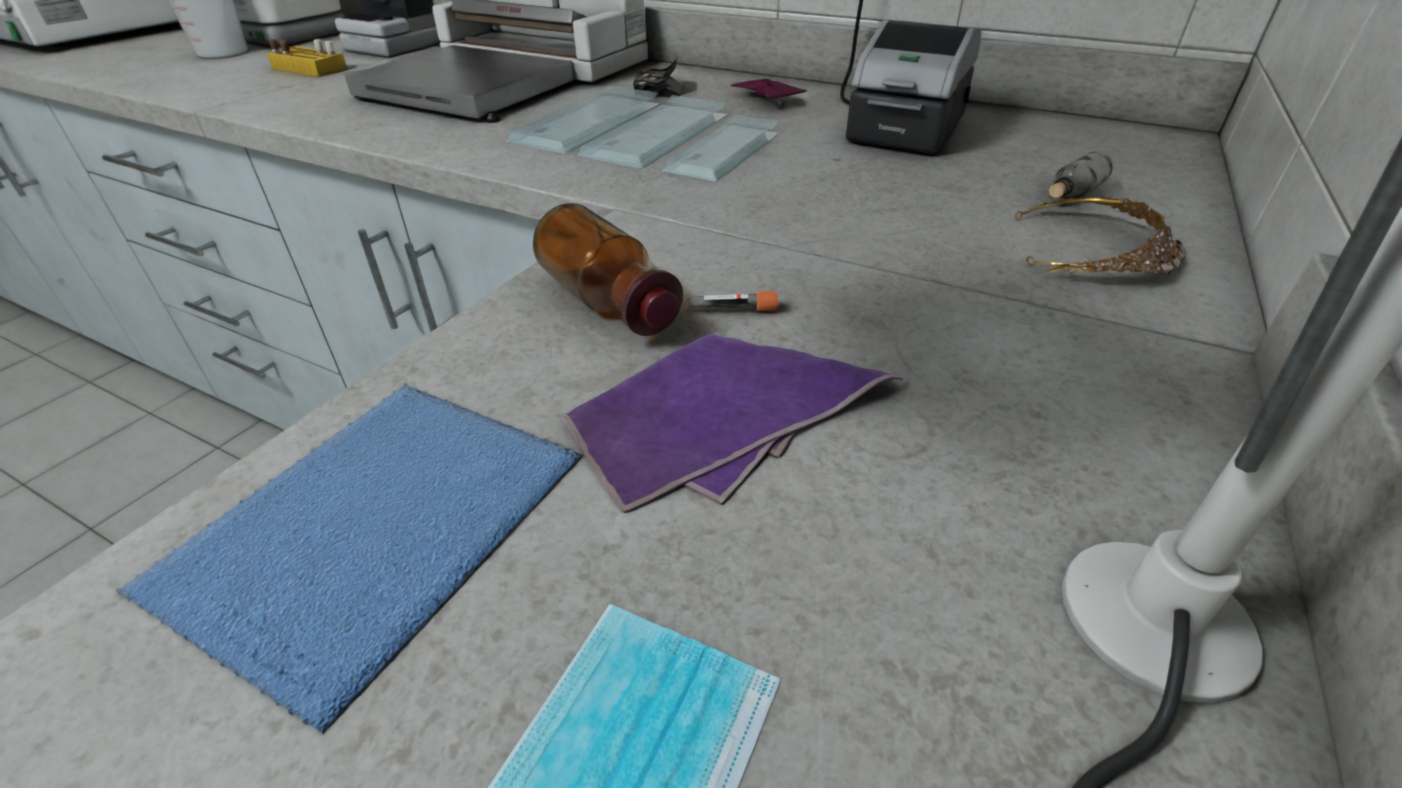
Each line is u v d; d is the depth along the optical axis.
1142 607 0.334
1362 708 0.288
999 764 0.294
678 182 0.815
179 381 1.968
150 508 1.586
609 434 0.454
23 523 1.551
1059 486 0.423
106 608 0.356
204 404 1.885
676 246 0.682
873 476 0.430
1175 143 0.920
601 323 0.570
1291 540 0.389
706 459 0.436
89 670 0.329
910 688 0.321
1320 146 0.580
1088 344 0.545
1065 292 0.609
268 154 1.044
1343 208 0.499
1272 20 0.868
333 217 1.056
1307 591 0.355
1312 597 0.349
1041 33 0.999
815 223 0.724
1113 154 0.887
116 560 0.380
